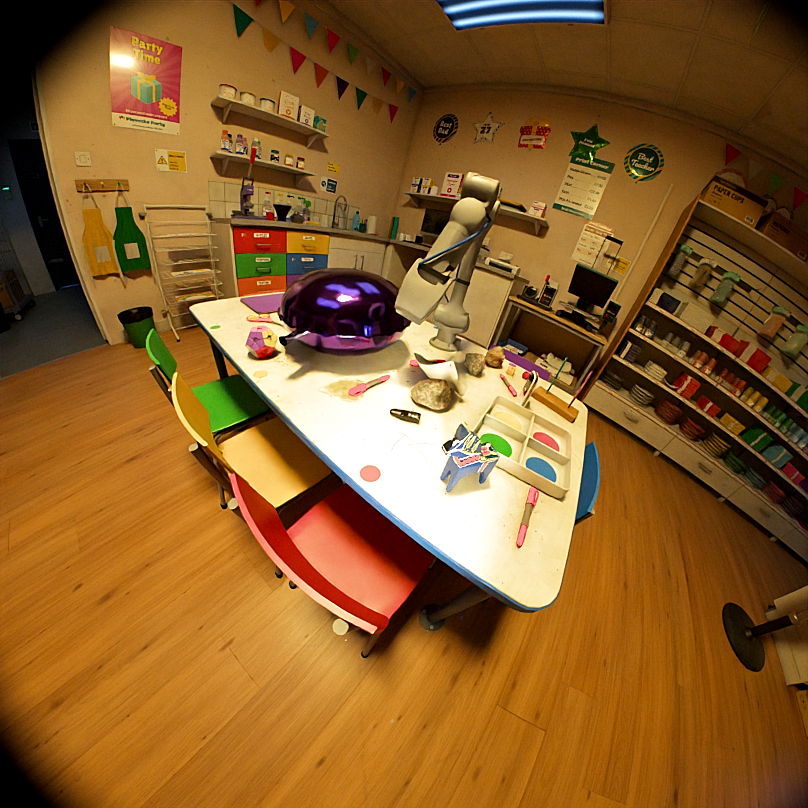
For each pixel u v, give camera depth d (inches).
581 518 16.57
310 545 18.01
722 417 65.43
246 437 23.68
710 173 39.94
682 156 41.92
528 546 12.55
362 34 36.20
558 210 72.44
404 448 15.84
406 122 73.64
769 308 46.53
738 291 50.96
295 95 41.01
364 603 15.93
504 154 69.87
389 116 66.87
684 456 72.37
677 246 56.67
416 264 16.10
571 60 34.74
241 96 30.65
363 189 84.28
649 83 31.09
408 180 93.48
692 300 61.49
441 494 13.85
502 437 19.51
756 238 37.44
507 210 74.55
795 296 39.63
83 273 28.40
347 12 27.53
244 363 17.83
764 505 57.75
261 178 52.88
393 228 104.54
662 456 79.25
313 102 46.04
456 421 19.71
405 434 16.89
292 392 16.84
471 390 24.49
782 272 39.64
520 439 19.45
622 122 45.29
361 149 70.36
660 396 81.79
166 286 49.18
